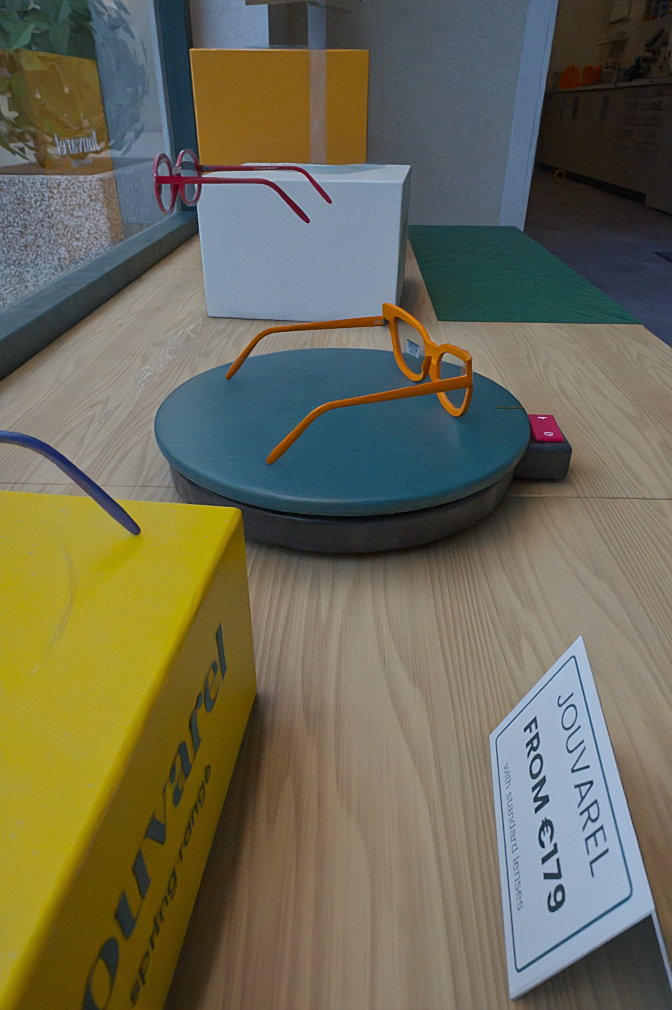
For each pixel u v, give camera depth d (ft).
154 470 1.524
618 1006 0.616
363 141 3.180
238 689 0.820
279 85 3.045
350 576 1.181
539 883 0.648
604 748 0.637
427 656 1.009
